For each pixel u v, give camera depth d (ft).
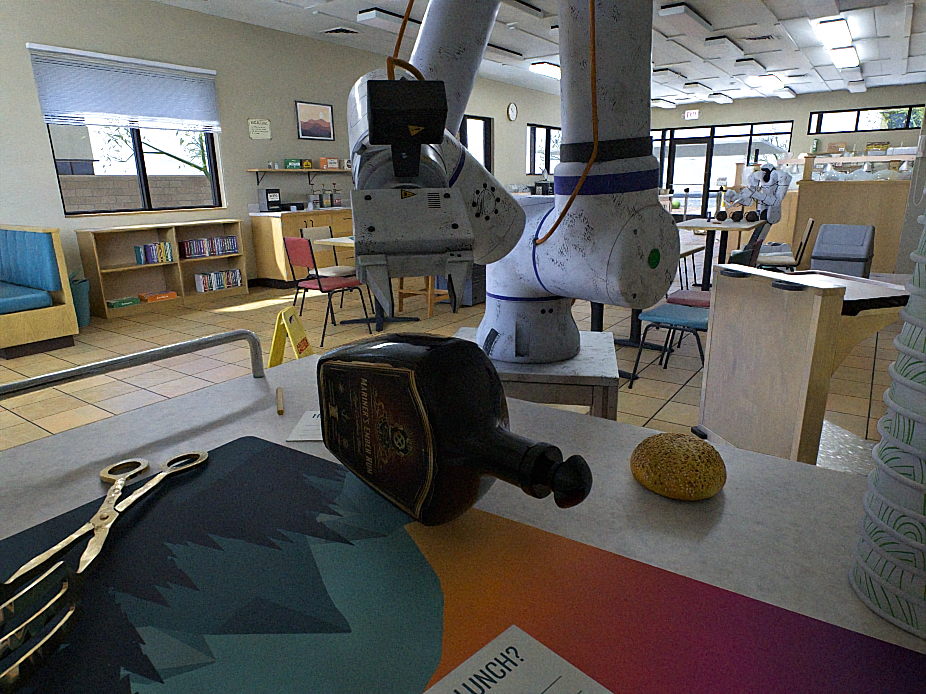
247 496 1.491
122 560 1.244
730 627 1.028
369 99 1.590
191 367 13.399
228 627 1.050
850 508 1.405
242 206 22.917
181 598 1.126
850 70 32.916
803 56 29.741
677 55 29.268
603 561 1.212
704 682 0.917
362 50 26.728
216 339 2.246
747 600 1.093
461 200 1.814
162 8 19.446
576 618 1.056
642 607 1.080
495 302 3.463
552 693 0.897
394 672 0.947
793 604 1.094
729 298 7.363
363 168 1.862
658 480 1.442
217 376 12.732
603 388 3.181
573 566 1.198
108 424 1.986
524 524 1.347
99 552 1.167
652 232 2.817
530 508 1.431
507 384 3.274
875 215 22.758
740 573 1.182
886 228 22.655
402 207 1.764
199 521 1.384
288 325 9.487
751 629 1.023
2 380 12.735
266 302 20.684
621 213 2.767
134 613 1.089
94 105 18.148
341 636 1.024
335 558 1.238
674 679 0.924
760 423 6.975
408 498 1.293
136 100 19.084
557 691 0.900
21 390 1.745
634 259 2.771
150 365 13.606
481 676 0.930
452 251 1.715
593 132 2.672
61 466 1.692
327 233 18.506
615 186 2.729
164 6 19.488
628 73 2.620
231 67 21.714
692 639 1.003
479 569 1.194
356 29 23.179
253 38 22.263
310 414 2.028
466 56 2.662
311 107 24.841
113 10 18.279
